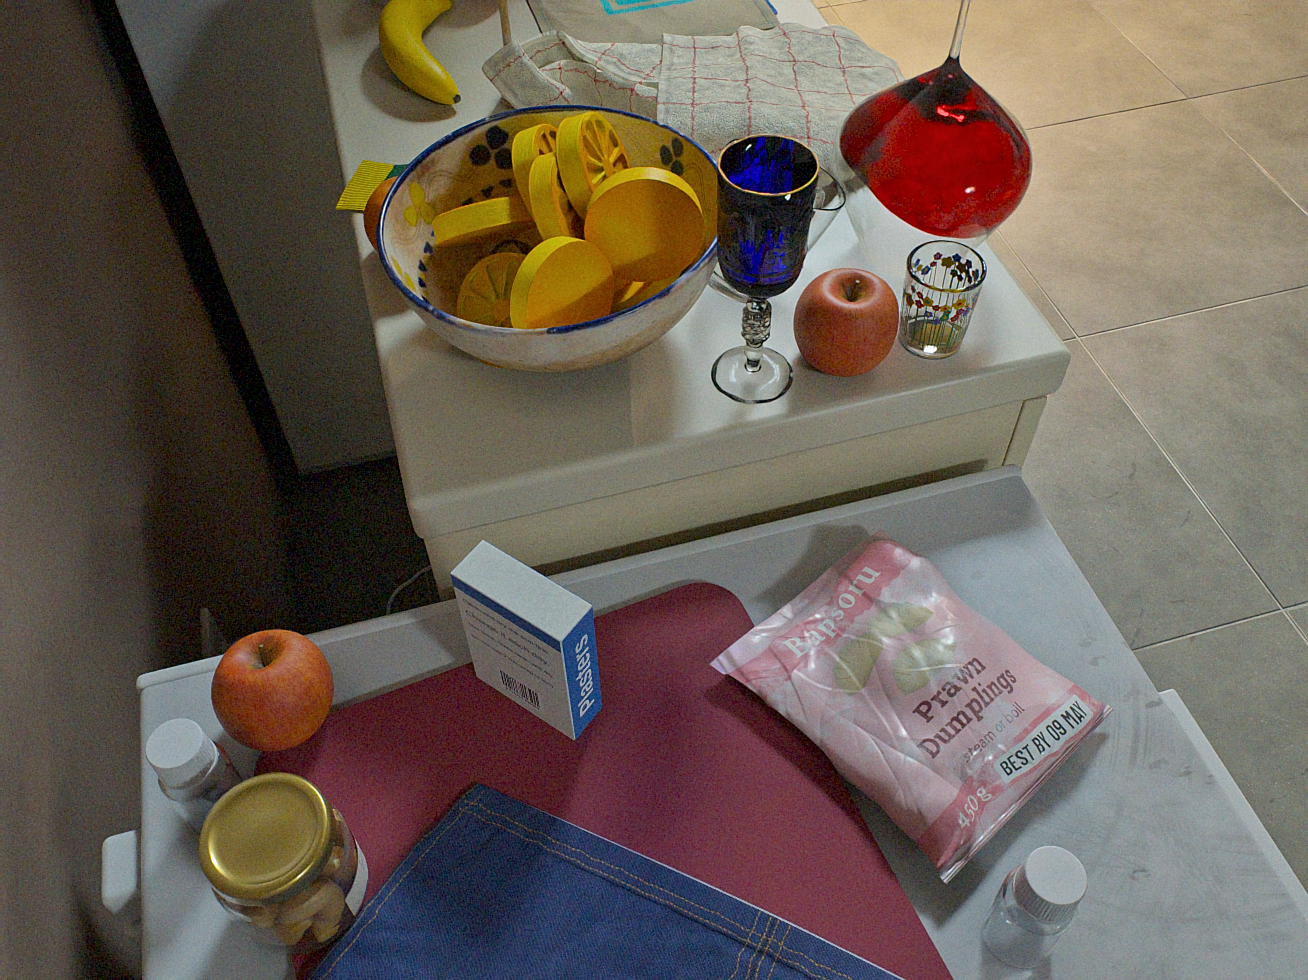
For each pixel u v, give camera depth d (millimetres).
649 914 587
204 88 1331
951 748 612
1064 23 2752
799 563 732
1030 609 708
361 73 948
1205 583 1747
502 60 880
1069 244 2245
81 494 876
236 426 1613
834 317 683
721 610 705
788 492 766
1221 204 2316
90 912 710
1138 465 1894
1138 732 655
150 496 1073
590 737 653
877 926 585
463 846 611
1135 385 2007
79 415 916
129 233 1236
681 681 674
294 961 578
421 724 659
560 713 635
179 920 596
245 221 1474
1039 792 634
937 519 752
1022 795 619
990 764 614
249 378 1832
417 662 690
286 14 1294
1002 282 777
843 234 811
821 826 618
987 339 743
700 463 710
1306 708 1614
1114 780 637
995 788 611
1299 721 1602
